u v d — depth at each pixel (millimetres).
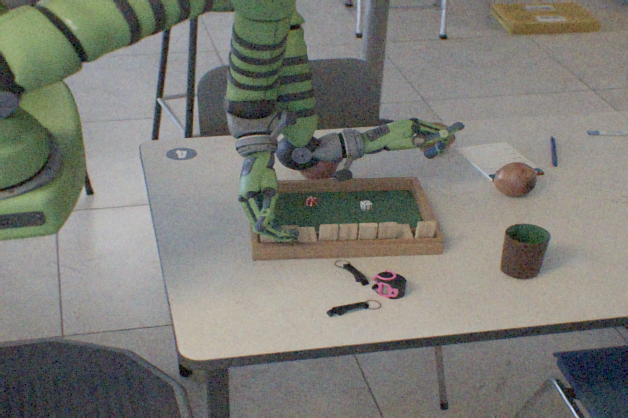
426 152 1752
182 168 1907
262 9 1360
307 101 1669
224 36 4366
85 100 3743
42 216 1257
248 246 1674
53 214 1266
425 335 1475
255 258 1631
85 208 3054
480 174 1919
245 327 1480
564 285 1599
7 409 1926
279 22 1409
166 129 3547
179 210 1770
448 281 1600
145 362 2065
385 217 1754
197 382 2367
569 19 4540
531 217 1783
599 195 1860
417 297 1559
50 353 2079
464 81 4001
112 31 1173
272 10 1367
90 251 2847
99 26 1160
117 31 1177
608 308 1547
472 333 1486
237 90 1553
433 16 4668
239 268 1616
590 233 1741
